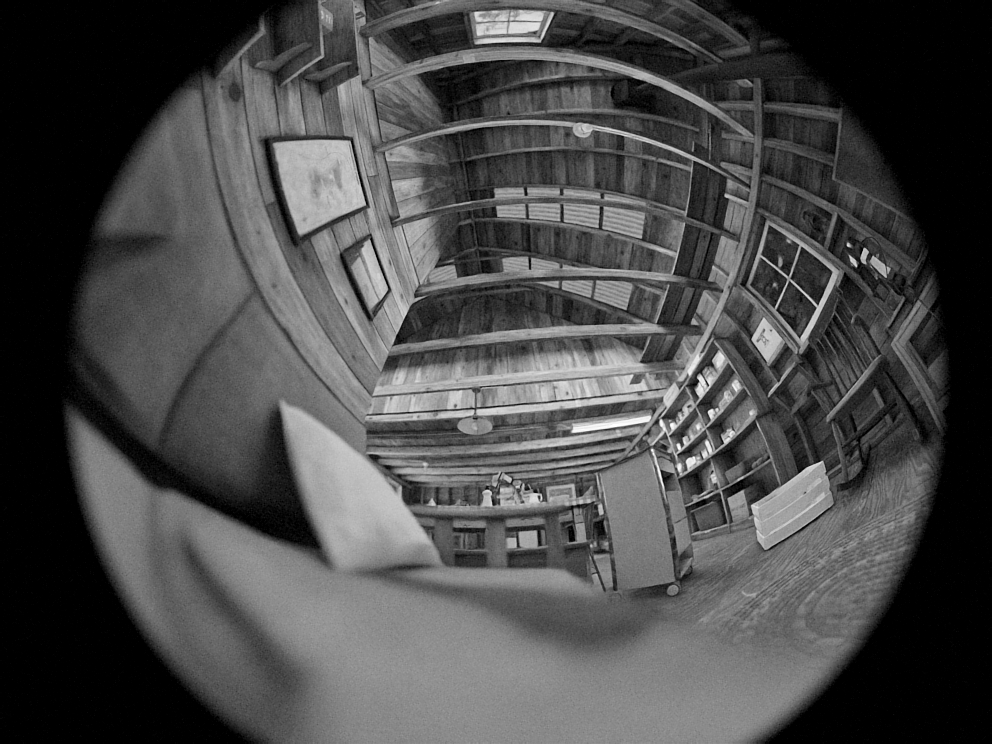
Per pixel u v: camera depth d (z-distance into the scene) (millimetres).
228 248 157
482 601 152
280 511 256
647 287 2659
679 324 2115
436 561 434
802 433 685
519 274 1673
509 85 1175
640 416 2953
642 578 767
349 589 119
